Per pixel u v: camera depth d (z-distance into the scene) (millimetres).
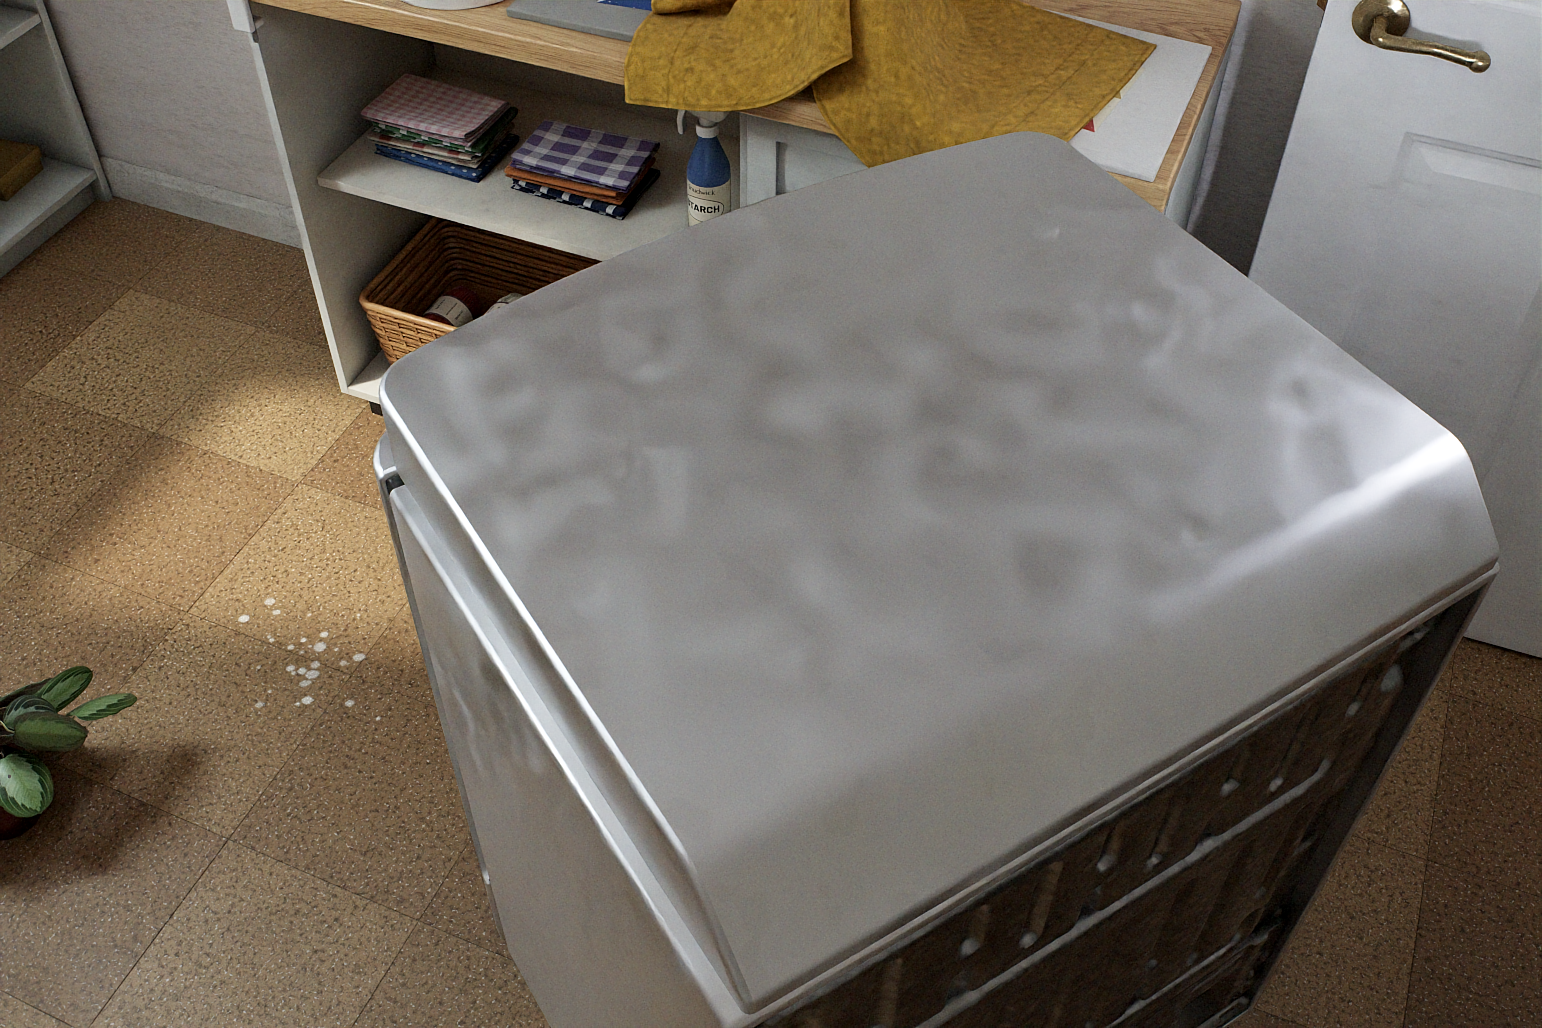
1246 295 1304
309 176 2213
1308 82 1753
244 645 2255
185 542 2397
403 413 1194
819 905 950
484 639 1157
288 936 1928
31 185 2940
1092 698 1035
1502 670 2236
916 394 1213
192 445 2549
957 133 1619
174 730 2147
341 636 2268
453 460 1158
